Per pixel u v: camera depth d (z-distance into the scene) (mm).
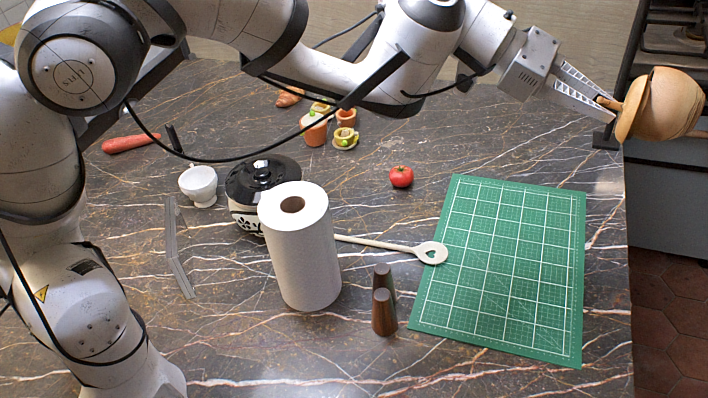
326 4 1554
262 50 590
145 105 1652
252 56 602
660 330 1829
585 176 1221
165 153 1452
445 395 869
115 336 645
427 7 618
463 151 1332
